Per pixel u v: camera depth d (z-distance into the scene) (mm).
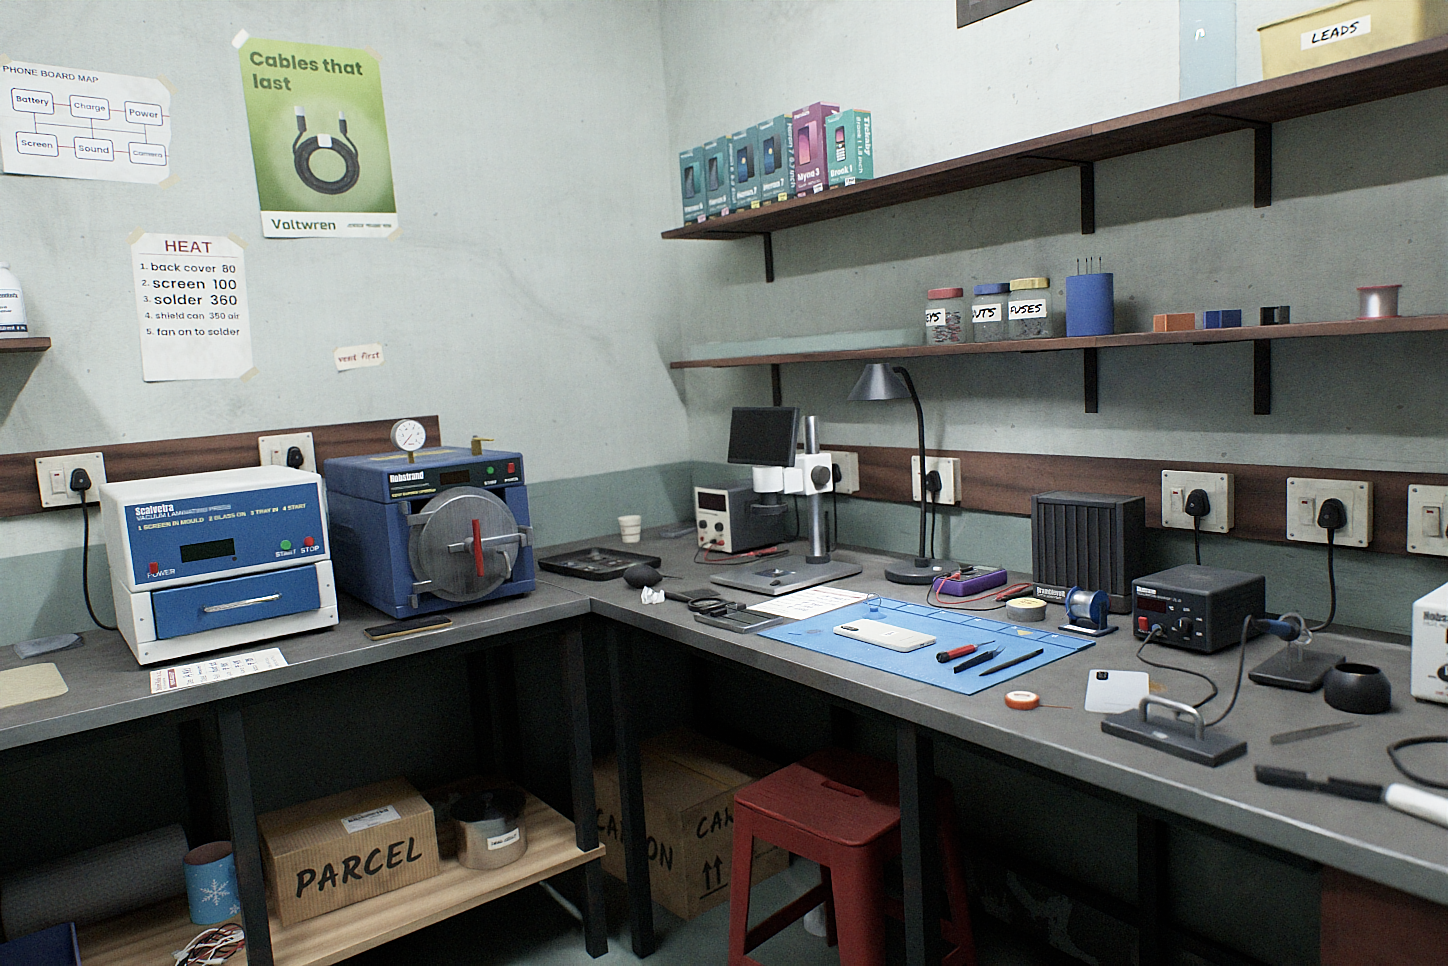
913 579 1919
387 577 1887
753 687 2757
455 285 2415
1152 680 1323
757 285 2521
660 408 2792
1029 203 1854
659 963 2062
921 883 1375
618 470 2723
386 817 1968
